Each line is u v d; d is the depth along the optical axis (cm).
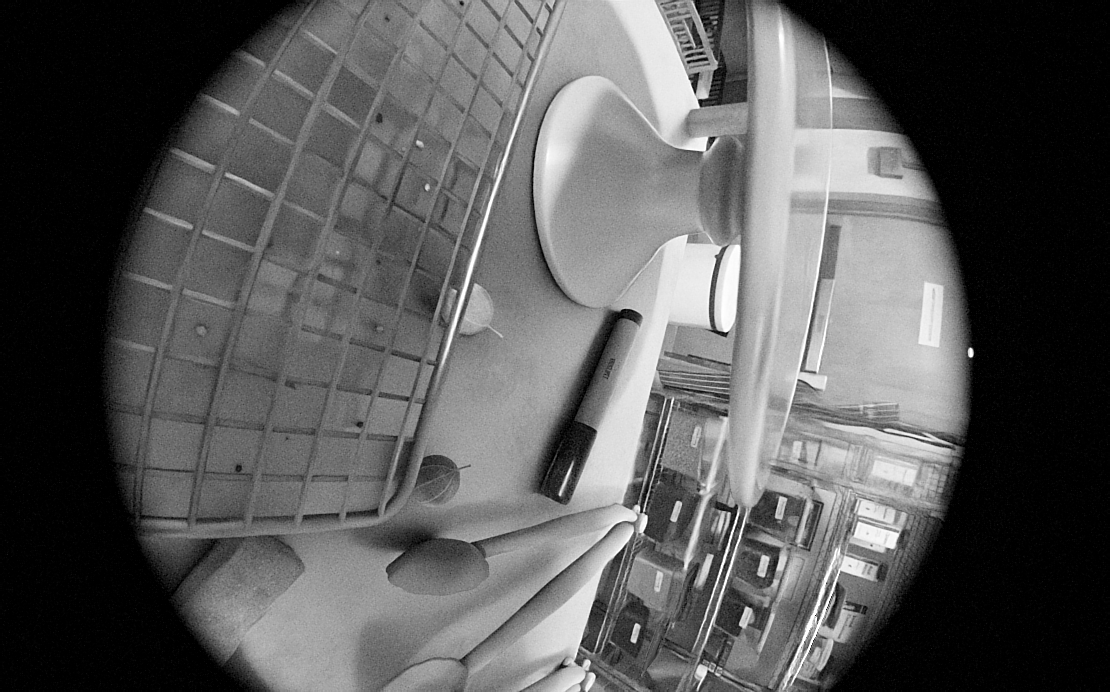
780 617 155.8
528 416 20.7
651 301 31.0
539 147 16.9
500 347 17.9
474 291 13.8
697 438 148.5
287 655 11.9
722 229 17.0
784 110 5.2
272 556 10.1
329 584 13.0
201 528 7.9
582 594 31.8
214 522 8.2
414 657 17.1
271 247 9.8
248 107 7.1
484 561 16.2
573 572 25.3
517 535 18.8
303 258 10.6
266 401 10.5
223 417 9.6
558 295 20.8
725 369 136.0
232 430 9.9
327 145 10.4
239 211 9.0
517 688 26.2
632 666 167.1
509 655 24.2
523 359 19.4
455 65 13.0
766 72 5.1
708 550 180.5
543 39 13.6
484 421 18.0
